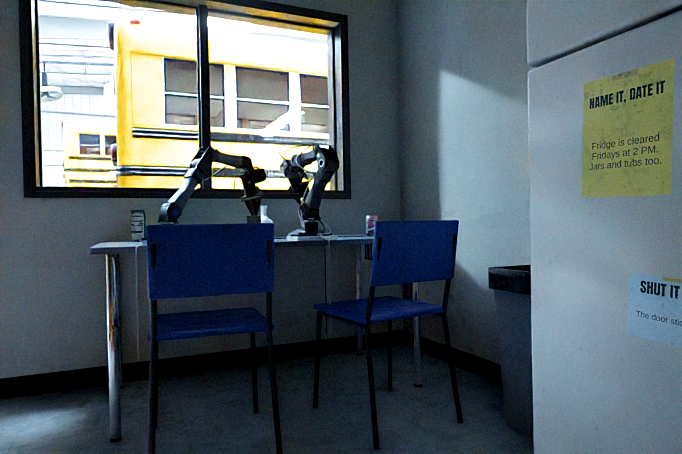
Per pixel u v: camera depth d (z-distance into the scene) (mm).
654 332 963
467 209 2585
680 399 921
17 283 2343
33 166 2359
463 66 2589
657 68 946
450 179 2715
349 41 3059
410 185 3100
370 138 3120
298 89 5277
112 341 1816
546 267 1210
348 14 3055
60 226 2416
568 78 1137
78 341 2449
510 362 1856
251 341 2047
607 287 1057
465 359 2623
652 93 956
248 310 1983
